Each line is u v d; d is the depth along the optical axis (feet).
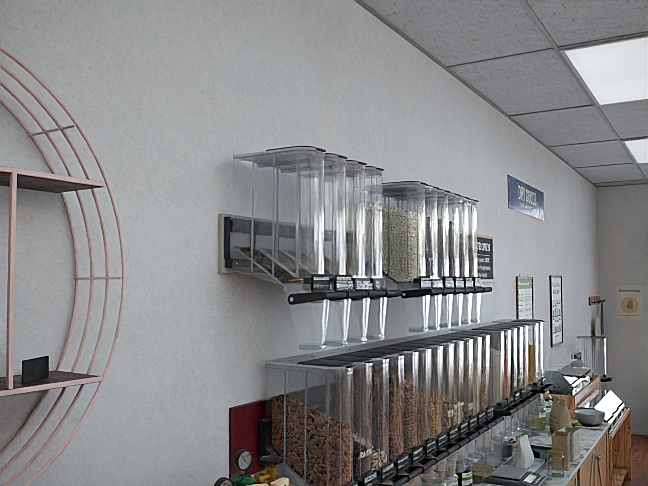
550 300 18.274
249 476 5.354
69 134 4.833
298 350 7.361
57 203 4.727
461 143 12.311
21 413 4.414
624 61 11.106
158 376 5.524
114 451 5.088
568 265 20.758
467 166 12.560
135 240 5.359
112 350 4.423
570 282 20.955
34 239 4.554
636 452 22.440
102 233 4.609
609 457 15.845
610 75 11.882
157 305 5.545
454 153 11.959
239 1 6.645
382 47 9.505
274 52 7.151
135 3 5.429
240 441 6.327
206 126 6.156
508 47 10.618
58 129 4.307
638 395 25.147
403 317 9.803
